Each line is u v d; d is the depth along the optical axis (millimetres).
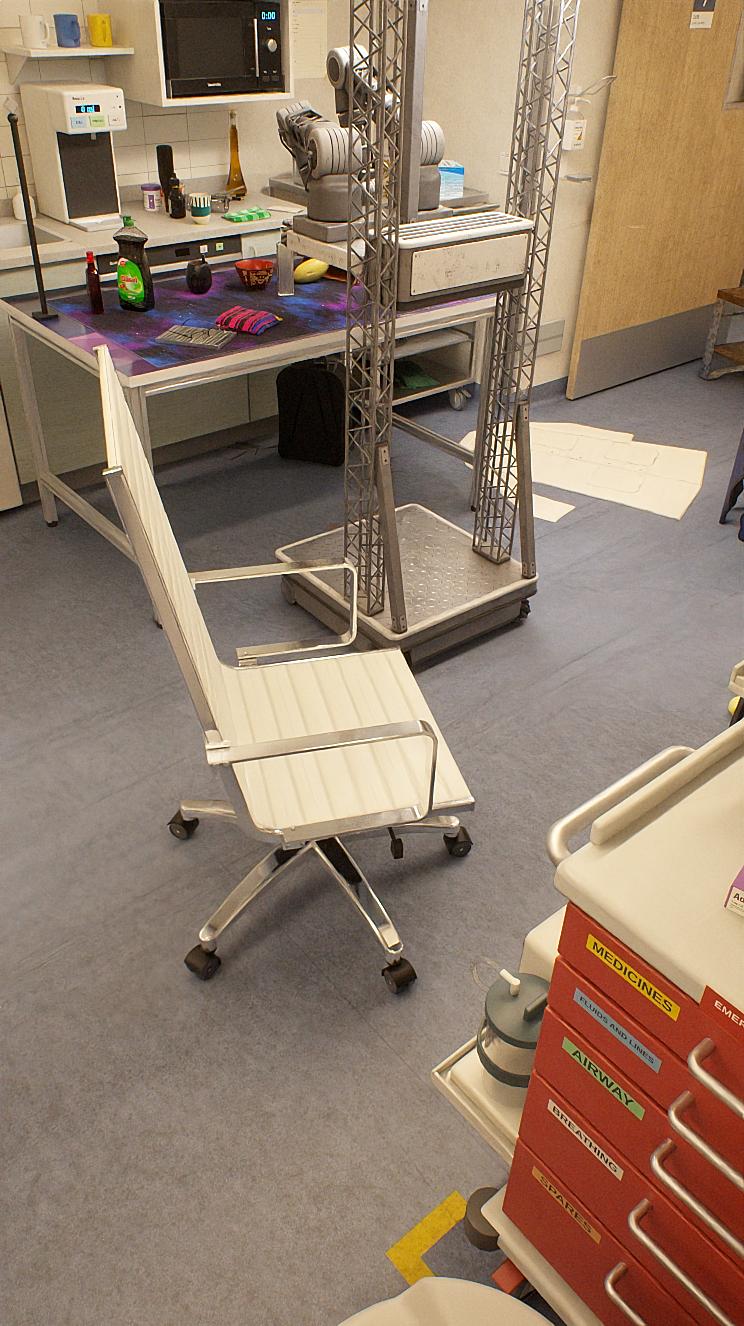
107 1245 1596
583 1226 1260
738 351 4913
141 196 3992
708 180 4621
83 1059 1863
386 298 2352
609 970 1023
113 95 3385
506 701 2800
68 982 2001
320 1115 1784
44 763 2540
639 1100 1065
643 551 3540
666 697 2833
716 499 3902
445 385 4444
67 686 2808
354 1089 1826
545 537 3609
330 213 2484
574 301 4523
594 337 4614
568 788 2509
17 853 2284
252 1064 1863
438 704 2781
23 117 3586
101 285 3275
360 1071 1856
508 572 3034
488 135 4071
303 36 4137
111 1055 1871
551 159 4016
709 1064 953
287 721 2026
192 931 2113
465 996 1997
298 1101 1805
